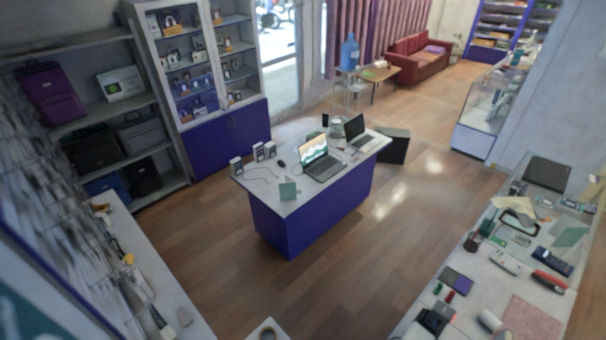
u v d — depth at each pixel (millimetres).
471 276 1544
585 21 2493
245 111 3565
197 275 2612
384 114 4792
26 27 2225
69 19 2374
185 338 1737
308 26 4178
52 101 2293
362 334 2196
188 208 3257
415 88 5537
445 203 3214
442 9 6781
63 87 2340
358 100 4829
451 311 1227
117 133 2762
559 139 3011
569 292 1463
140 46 2482
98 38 2316
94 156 2670
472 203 3204
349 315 2307
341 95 5386
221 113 3382
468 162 3762
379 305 2362
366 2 4569
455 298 1455
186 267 2678
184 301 1913
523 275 1541
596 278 2492
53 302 714
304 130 4471
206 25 2811
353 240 2863
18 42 2231
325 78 4828
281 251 2653
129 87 2787
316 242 2856
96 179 2833
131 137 2833
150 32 2509
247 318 2309
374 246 2802
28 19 2213
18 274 626
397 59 5281
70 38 2338
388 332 2202
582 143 2891
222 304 2402
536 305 1418
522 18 5598
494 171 3611
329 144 2740
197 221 3106
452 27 6809
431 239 2848
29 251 710
